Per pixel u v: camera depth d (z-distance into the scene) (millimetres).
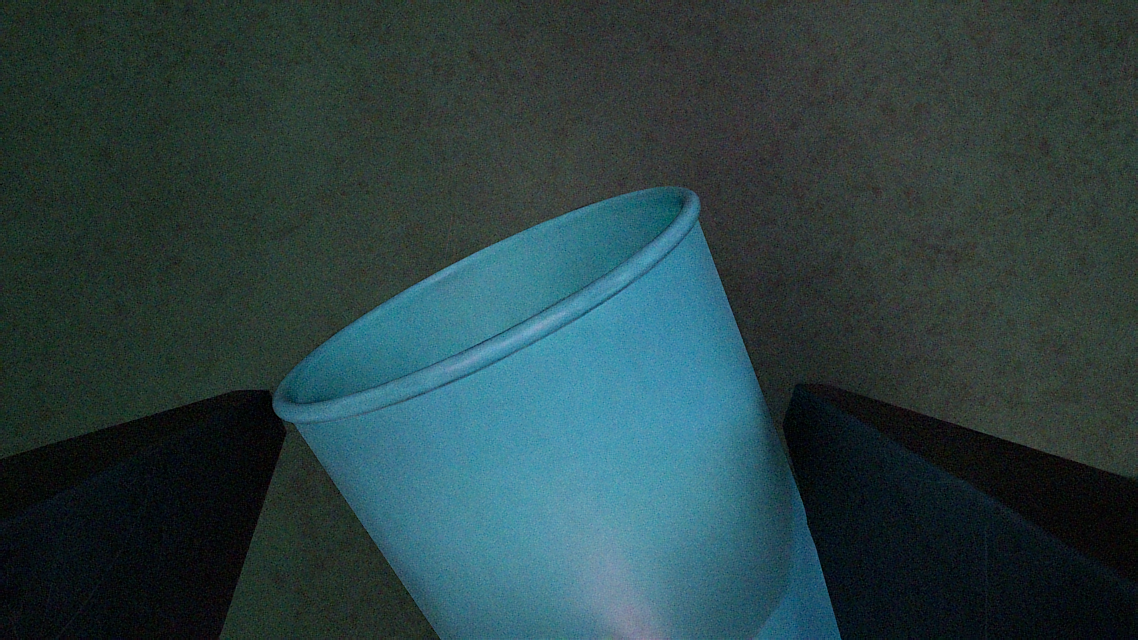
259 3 378
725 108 371
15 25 387
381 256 390
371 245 389
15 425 413
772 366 384
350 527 409
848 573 100
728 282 381
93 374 407
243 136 387
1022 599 62
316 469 406
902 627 84
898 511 85
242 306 397
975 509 69
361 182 386
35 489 71
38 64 389
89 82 388
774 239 377
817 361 383
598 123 375
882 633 90
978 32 359
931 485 78
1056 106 361
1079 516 62
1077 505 65
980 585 69
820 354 382
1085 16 356
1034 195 367
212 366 402
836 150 370
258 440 116
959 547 72
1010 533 64
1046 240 369
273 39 380
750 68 368
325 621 416
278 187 389
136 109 388
